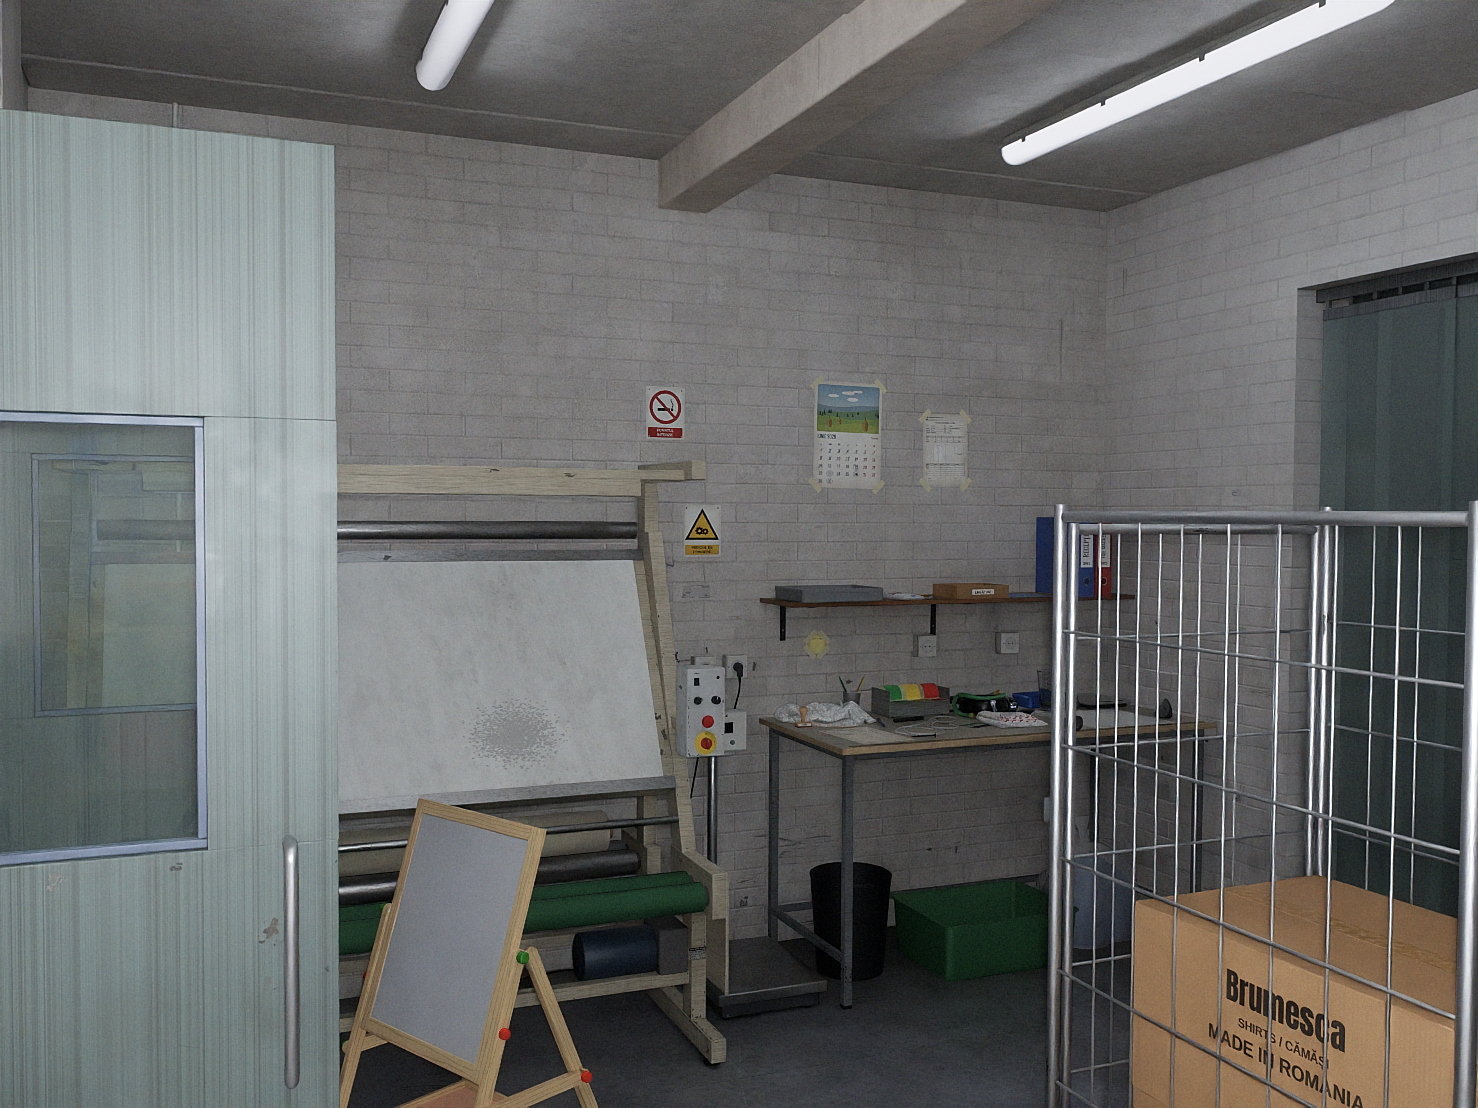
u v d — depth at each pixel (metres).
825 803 5.100
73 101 4.015
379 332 4.390
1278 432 4.647
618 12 3.360
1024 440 5.396
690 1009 4.026
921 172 4.893
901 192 5.134
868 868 4.845
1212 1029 1.887
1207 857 4.995
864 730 4.637
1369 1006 1.639
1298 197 4.553
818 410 5.026
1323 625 2.290
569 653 4.183
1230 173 4.854
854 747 4.297
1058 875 2.084
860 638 5.134
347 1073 3.196
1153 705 5.273
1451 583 4.295
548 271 4.604
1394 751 1.492
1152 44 3.545
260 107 4.152
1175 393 5.139
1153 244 5.251
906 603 4.864
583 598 4.279
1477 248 3.914
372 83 3.926
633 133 4.413
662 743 4.176
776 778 4.893
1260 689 4.736
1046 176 4.955
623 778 4.075
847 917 4.338
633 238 4.719
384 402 4.404
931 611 5.248
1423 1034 1.568
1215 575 4.943
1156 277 5.236
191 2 3.310
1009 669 5.407
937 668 5.274
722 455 4.882
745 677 4.913
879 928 4.633
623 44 3.589
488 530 4.233
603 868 4.409
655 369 4.769
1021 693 5.310
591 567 4.336
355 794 3.770
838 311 5.046
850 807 4.327
